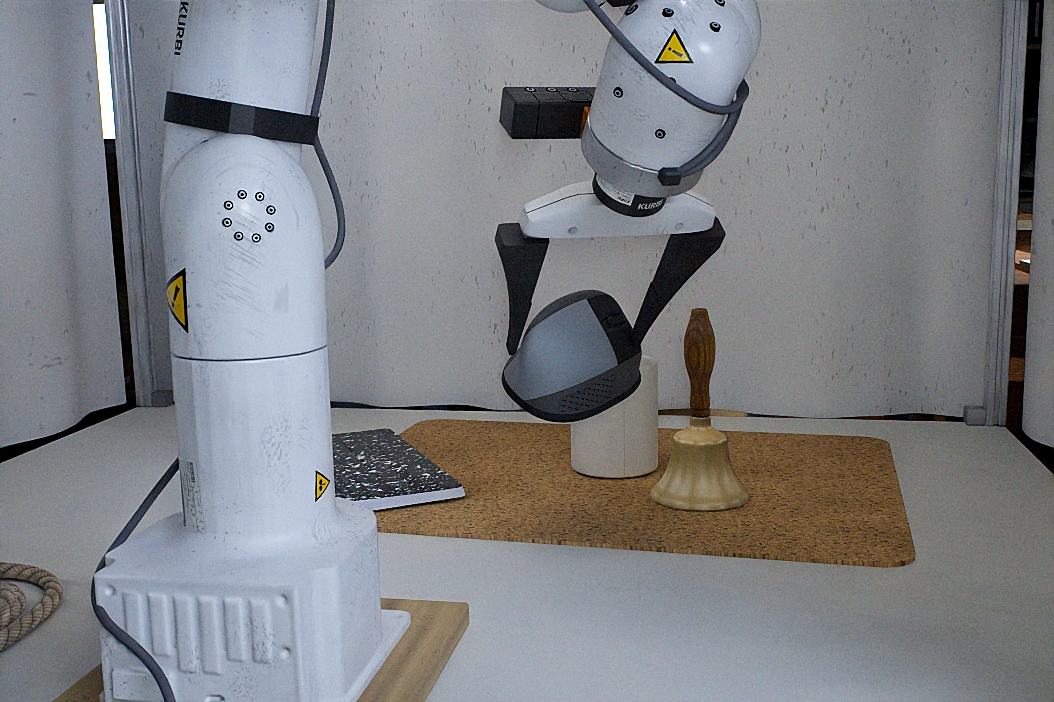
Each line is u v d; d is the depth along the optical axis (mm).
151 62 1303
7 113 1135
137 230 1302
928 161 1174
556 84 1230
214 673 526
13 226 1149
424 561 795
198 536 562
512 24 1223
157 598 524
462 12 1233
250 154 534
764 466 1013
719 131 633
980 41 1132
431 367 1310
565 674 614
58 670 632
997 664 616
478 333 1287
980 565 766
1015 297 1961
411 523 870
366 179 1277
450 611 665
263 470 551
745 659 629
